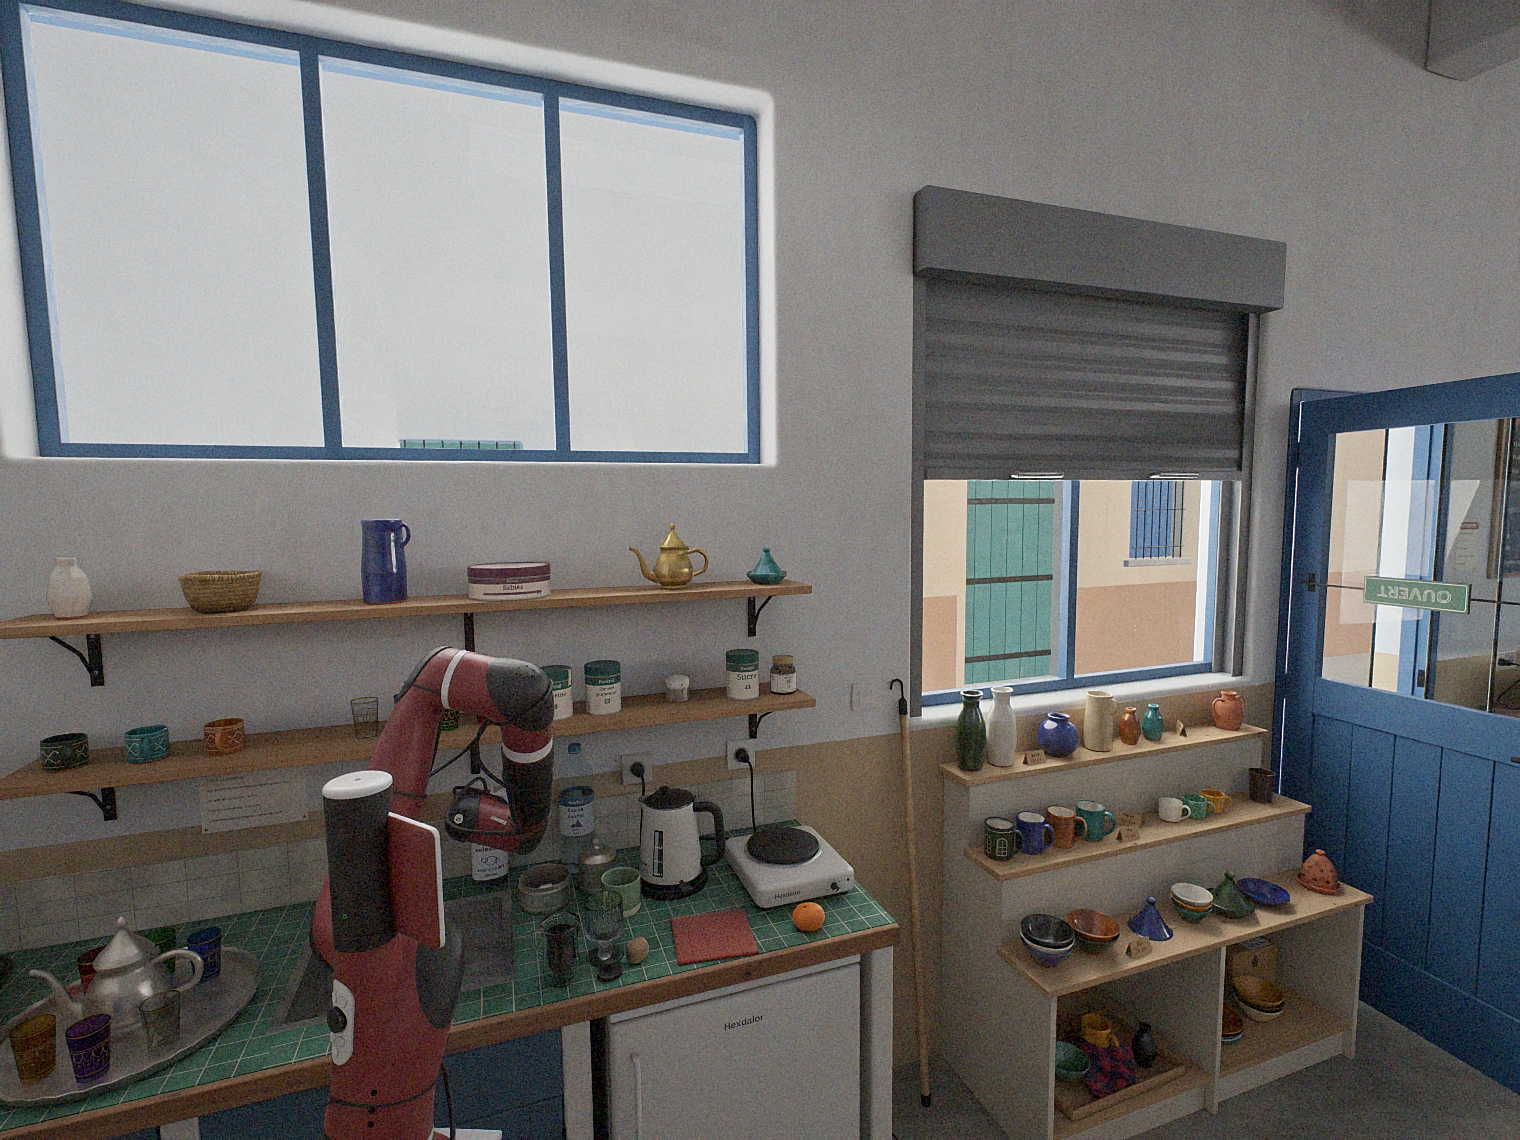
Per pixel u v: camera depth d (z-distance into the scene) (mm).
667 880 1733
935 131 2147
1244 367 2747
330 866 947
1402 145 2842
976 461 2344
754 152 2099
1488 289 3099
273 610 1543
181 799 1640
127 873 1609
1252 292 2559
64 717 1556
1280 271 2597
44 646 1535
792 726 2146
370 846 947
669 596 1782
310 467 1673
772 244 2021
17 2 1535
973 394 2324
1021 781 2277
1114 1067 2158
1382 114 2790
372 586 1611
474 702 1225
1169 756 2487
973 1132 2123
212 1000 1385
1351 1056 2384
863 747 2234
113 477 1551
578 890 1776
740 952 1513
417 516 1758
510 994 1399
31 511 1509
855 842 2252
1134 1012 2434
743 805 2102
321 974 1603
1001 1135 2112
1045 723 2396
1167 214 2471
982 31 2173
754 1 1934
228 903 1680
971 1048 2261
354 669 1738
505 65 1840
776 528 2078
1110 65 2341
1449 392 2320
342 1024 947
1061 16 2263
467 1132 1131
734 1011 1500
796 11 1975
